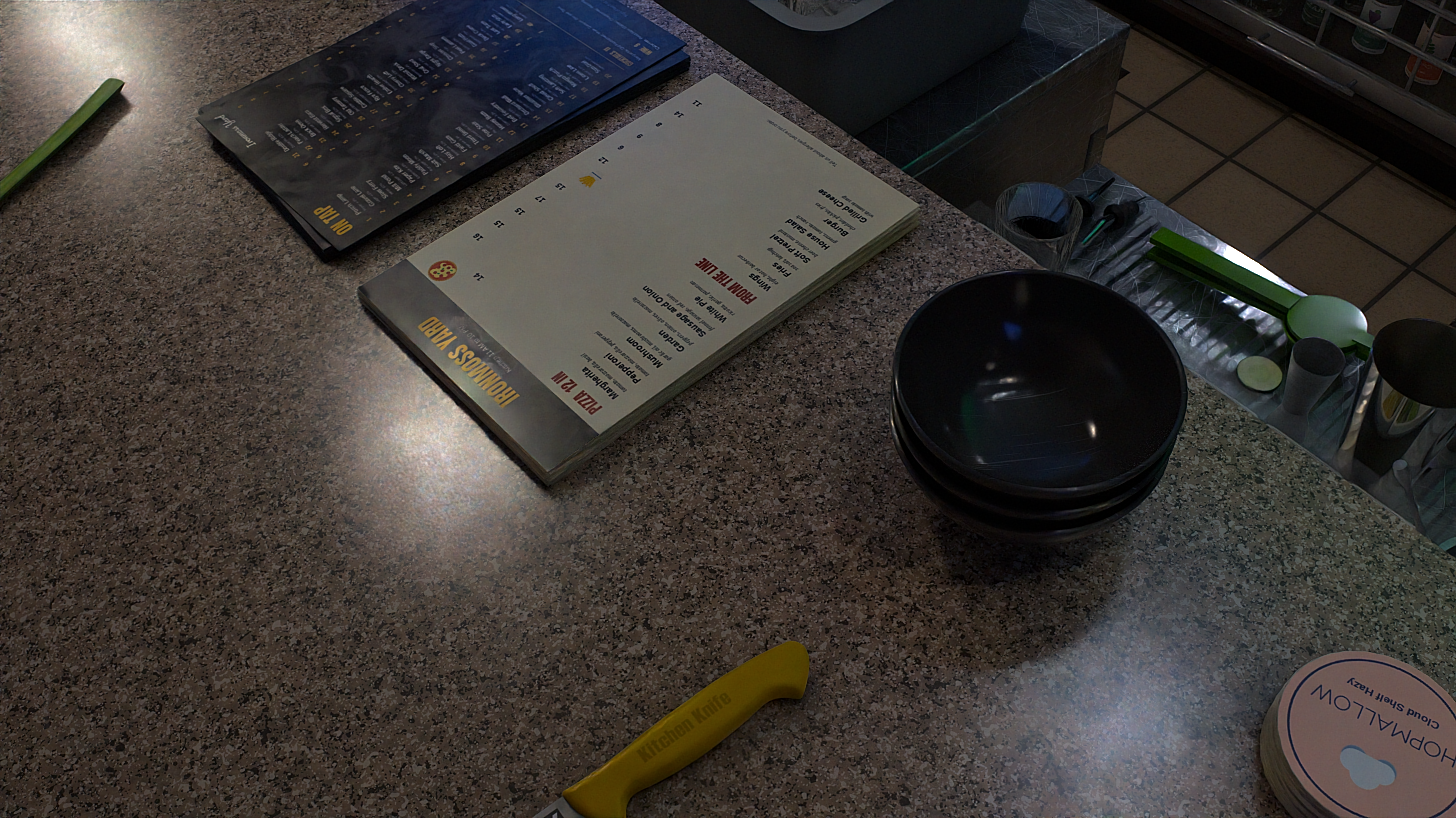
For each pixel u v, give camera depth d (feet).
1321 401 3.928
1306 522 2.478
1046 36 4.635
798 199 3.022
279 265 3.037
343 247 2.997
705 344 2.756
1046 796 2.167
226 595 2.479
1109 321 2.430
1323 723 2.120
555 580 2.471
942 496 2.294
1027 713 2.261
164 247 3.094
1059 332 2.489
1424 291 7.530
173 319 2.943
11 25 3.719
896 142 4.307
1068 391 2.485
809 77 3.975
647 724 2.280
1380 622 2.338
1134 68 8.920
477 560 2.506
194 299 2.980
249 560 2.527
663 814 2.177
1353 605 2.362
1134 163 8.314
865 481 2.583
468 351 2.772
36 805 2.226
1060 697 2.277
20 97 3.498
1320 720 2.123
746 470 2.612
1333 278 7.623
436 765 2.248
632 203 3.038
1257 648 2.318
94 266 3.065
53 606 2.479
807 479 2.592
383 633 2.415
